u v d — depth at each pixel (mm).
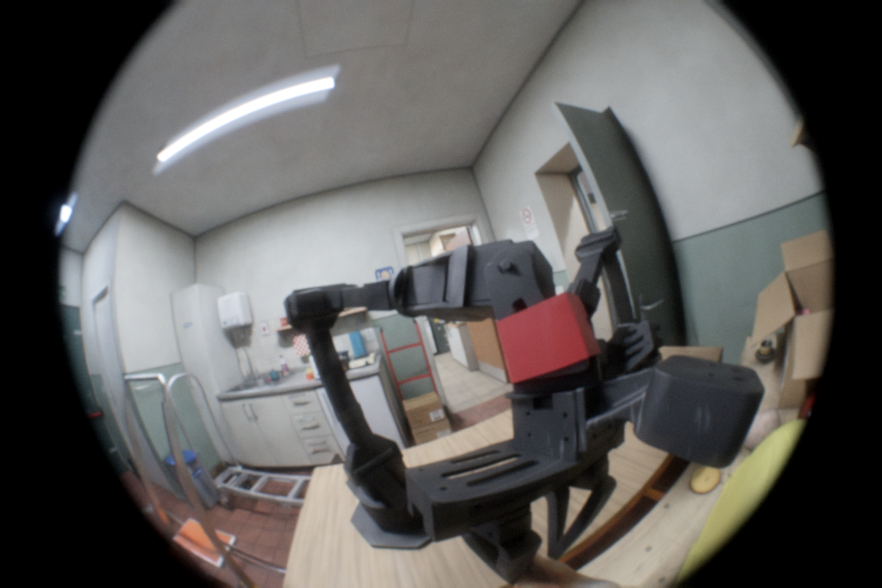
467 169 2848
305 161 1783
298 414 1522
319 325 349
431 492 64
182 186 1114
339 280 2325
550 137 1492
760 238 347
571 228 1828
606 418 68
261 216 2186
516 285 120
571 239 1810
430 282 178
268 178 1756
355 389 1680
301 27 589
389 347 2347
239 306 1803
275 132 1281
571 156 1583
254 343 1984
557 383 103
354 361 1885
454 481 73
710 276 658
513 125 1838
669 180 776
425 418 1830
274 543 479
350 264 2374
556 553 70
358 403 337
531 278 116
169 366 1069
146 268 980
